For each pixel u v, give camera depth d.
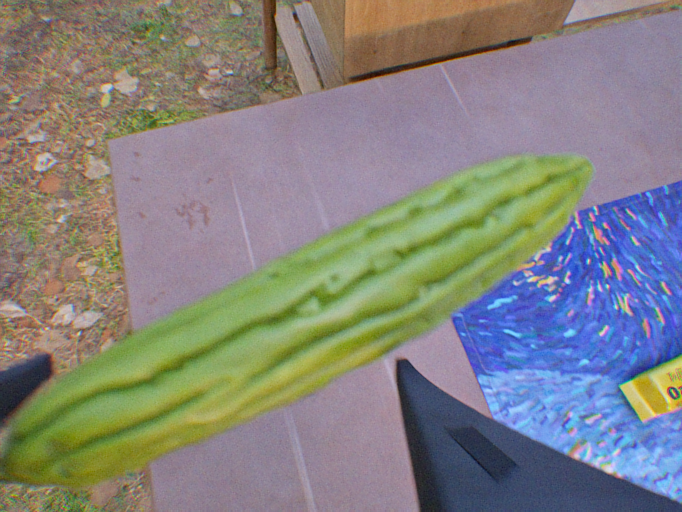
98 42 1.699
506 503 0.067
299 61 1.362
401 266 0.110
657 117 0.492
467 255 0.114
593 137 0.479
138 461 0.107
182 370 0.105
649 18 0.558
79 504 1.071
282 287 0.109
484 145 0.472
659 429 0.358
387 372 0.374
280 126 0.478
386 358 0.378
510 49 0.531
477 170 0.129
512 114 0.490
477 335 0.387
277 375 0.106
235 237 0.423
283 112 0.486
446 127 0.481
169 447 0.107
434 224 0.114
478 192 0.121
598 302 0.401
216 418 0.105
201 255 0.415
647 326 0.391
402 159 0.463
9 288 1.290
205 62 1.665
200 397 0.104
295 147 0.467
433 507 0.075
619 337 0.387
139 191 0.442
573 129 0.483
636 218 0.438
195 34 1.724
